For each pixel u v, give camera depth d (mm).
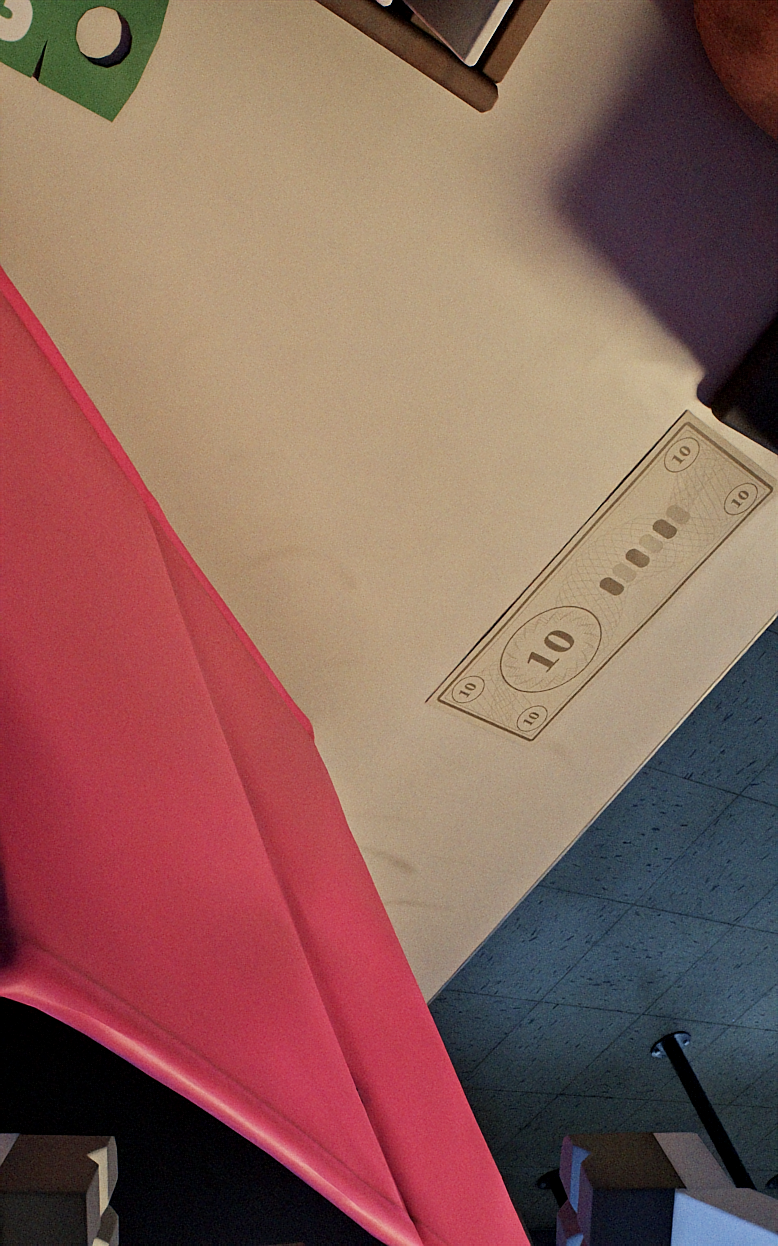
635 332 442
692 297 439
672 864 2402
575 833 646
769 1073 3275
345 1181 226
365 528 465
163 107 341
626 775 625
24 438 292
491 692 550
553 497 483
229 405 411
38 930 163
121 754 235
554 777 607
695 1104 2850
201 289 381
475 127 372
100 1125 458
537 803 618
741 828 2390
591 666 559
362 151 367
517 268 410
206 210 364
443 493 465
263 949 260
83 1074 472
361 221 382
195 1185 430
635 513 502
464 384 435
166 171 353
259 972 245
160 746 265
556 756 597
